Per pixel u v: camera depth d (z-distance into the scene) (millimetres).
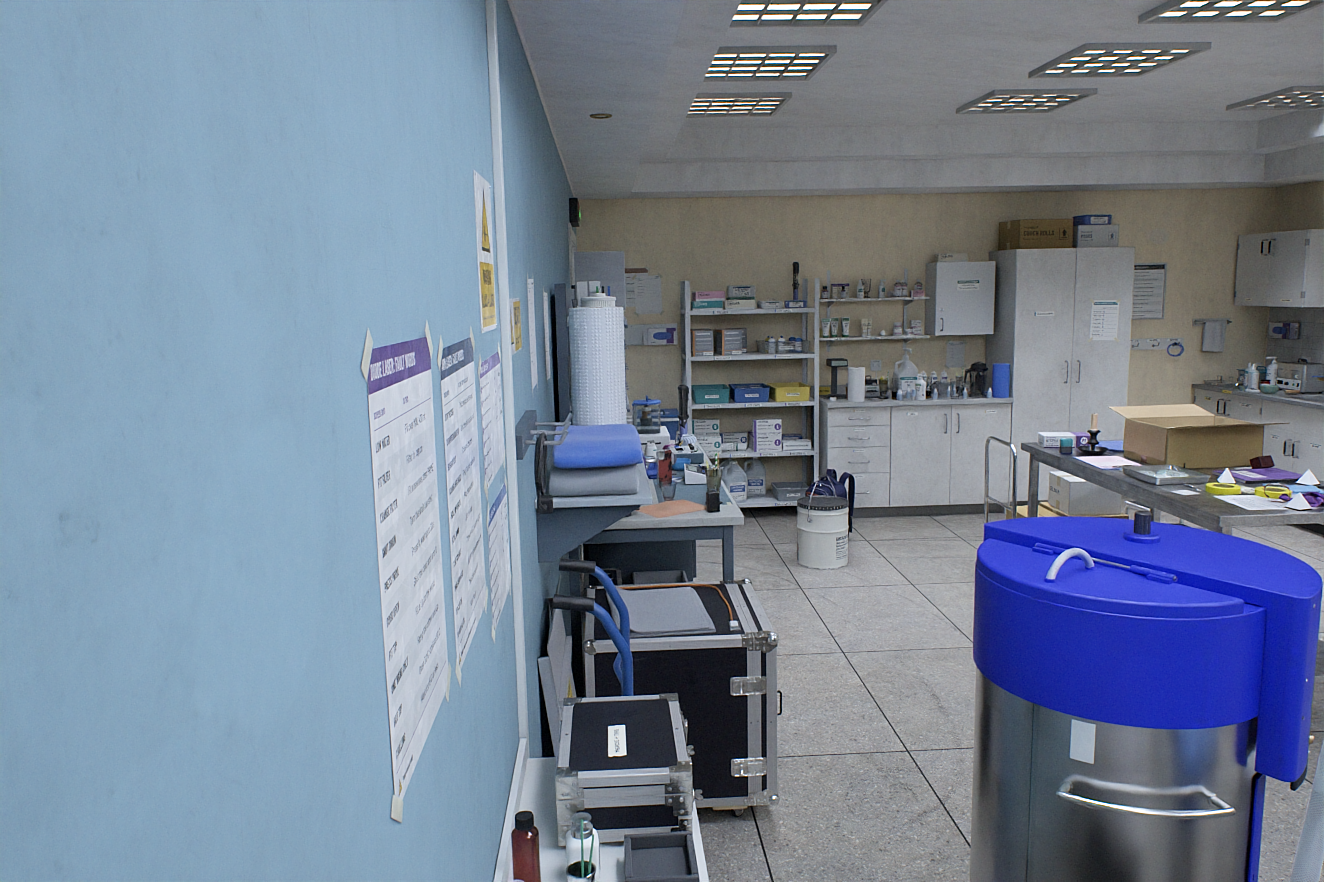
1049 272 7068
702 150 6620
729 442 7433
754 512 7540
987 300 7372
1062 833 1762
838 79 5118
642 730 1795
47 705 341
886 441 7152
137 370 414
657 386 7594
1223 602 1627
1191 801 1681
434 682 1063
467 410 1376
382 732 826
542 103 3404
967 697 4111
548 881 1561
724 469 7344
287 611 595
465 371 1368
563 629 2949
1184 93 5726
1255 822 1747
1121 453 4798
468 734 1302
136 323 414
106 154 393
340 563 714
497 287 1817
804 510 5999
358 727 750
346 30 776
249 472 539
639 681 3064
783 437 7492
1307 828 1056
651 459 4794
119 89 405
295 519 615
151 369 427
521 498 2179
